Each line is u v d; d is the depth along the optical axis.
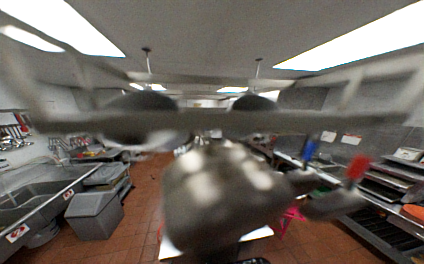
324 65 1.061
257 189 0.234
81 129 0.193
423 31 0.579
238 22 0.523
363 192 1.399
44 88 1.900
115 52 0.829
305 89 2.144
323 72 1.269
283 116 0.253
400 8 0.442
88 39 0.668
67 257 1.309
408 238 1.337
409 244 1.291
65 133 0.191
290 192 0.273
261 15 0.482
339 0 0.412
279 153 2.572
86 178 1.676
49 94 1.966
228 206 0.212
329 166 2.021
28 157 1.659
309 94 2.199
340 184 1.541
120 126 0.202
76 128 0.191
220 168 0.282
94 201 1.358
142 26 0.554
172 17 0.496
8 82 0.160
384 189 1.377
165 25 0.546
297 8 0.447
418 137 1.403
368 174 1.405
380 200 1.280
